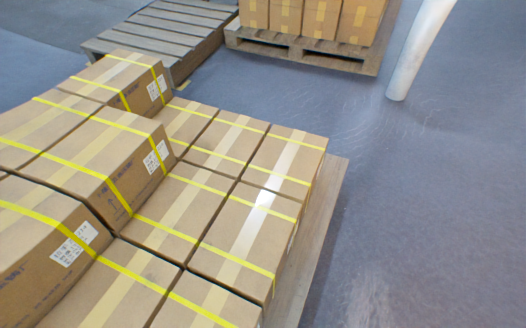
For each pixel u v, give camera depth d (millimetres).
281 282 866
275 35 1939
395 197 1217
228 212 837
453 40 2048
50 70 1972
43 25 2341
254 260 740
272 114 1609
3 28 2300
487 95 1637
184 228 808
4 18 2373
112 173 734
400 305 945
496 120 1503
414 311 934
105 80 1013
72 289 712
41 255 629
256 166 950
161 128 861
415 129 1485
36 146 803
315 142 1017
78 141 812
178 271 731
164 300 709
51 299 695
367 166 1333
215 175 931
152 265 742
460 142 1414
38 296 663
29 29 2307
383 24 1971
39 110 908
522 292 987
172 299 686
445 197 1210
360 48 1774
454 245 1074
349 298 962
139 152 803
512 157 1341
